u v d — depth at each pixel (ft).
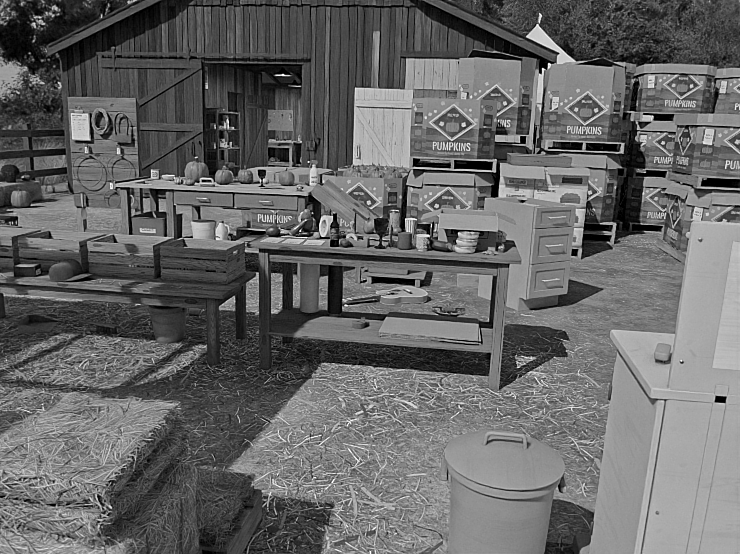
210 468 7.800
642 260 25.255
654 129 31.228
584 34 90.682
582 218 24.717
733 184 24.417
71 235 14.733
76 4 115.212
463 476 6.059
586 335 15.710
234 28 36.763
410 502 8.488
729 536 5.197
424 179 25.279
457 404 11.559
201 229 20.758
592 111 27.618
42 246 13.777
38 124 64.855
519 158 24.568
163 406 6.110
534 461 6.095
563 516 8.271
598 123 27.679
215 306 12.740
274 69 52.632
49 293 13.261
